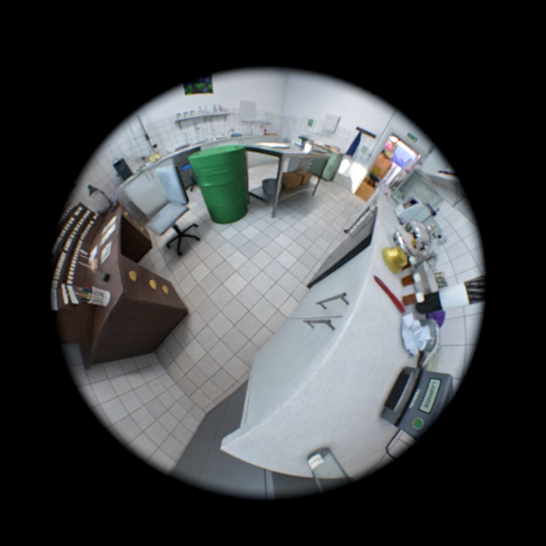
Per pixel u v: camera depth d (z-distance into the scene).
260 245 1.278
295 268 1.215
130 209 1.084
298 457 0.067
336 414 0.110
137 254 0.996
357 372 0.141
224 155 0.574
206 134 1.030
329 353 0.154
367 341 0.161
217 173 0.706
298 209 1.586
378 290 0.201
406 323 0.163
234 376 0.817
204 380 0.765
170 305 0.671
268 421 0.107
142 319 0.469
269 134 1.519
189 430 0.347
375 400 0.113
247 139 1.359
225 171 0.718
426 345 0.125
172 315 0.743
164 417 0.311
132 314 0.383
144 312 0.465
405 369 0.126
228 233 1.309
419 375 0.081
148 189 0.945
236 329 0.967
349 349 0.156
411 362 0.138
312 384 0.135
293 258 1.255
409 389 0.076
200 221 1.365
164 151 0.809
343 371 0.142
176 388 0.648
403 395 0.073
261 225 1.389
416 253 0.190
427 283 0.162
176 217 0.806
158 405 0.361
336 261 0.636
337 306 0.330
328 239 1.419
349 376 0.138
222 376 0.804
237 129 1.263
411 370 0.108
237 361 0.870
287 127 1.581
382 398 0.112
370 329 0.170
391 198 0.599
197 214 1.417
